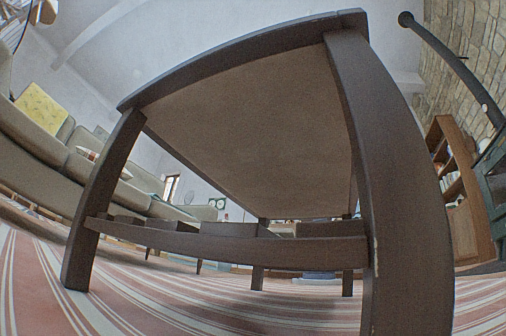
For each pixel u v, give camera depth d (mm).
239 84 314
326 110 343
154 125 431
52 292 142
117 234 189
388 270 76
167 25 2339
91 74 3063
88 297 200
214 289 718
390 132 111
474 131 1328
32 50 1719
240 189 728
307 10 2036
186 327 231
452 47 1273
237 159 538
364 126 121
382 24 1942
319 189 657
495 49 597
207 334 221
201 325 256
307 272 1656
